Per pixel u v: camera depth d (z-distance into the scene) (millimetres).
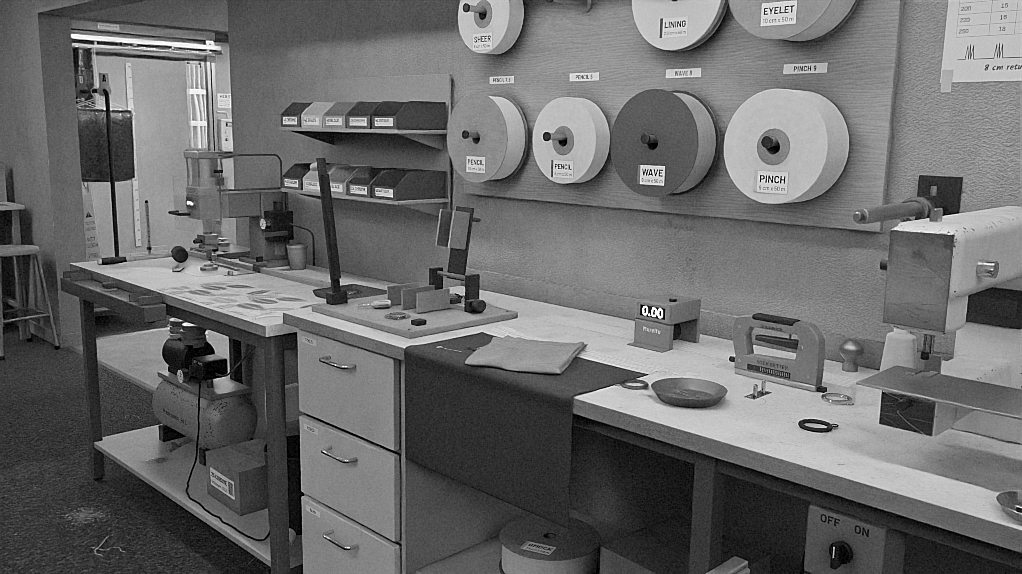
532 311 2436
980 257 1308
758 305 2099
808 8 1772
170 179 9240
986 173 1720
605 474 2497
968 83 1726
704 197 2136
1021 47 1655
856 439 1461
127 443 3486
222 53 9090
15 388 4720
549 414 1707
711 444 1455
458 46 2730
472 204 2764
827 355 1965
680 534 2032
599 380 1775
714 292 2180
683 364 1910
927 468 1340
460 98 2749
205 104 9003
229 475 2879
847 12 1817
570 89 2394
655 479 2373
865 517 1335
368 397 2173
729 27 2040
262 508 2903
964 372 1447
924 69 1780
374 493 2200
